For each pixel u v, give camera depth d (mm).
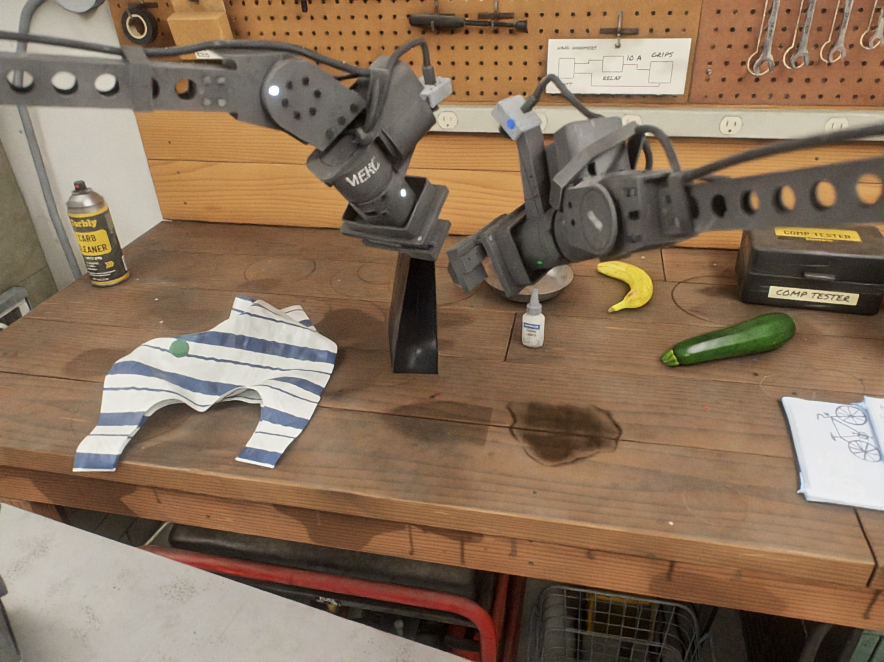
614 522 701
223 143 1354
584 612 1675
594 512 713
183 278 1229
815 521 692
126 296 1177
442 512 736
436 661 626
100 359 1006
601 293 1123
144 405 853
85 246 1172
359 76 602
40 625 674
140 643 653
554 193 579
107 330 1078
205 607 685
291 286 1186
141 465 806
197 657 638
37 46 1357
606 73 1116
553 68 1130
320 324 1070
